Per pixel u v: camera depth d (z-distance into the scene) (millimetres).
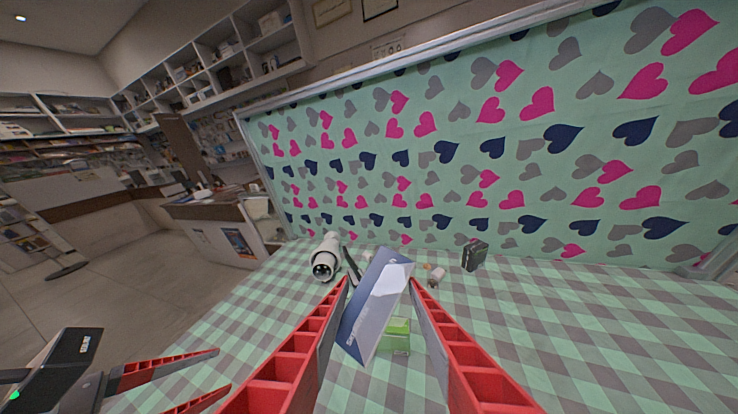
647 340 373
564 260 575
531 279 542
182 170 4995
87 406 208
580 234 523
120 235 3395
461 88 455
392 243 800
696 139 366
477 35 383
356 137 616
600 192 460
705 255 449
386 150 602
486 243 581
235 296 702
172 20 2950
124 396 455
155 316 1629
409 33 2058
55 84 3554
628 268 518
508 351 398
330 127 631
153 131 4558
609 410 303
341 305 131
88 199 3059
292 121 673
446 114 494
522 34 378
